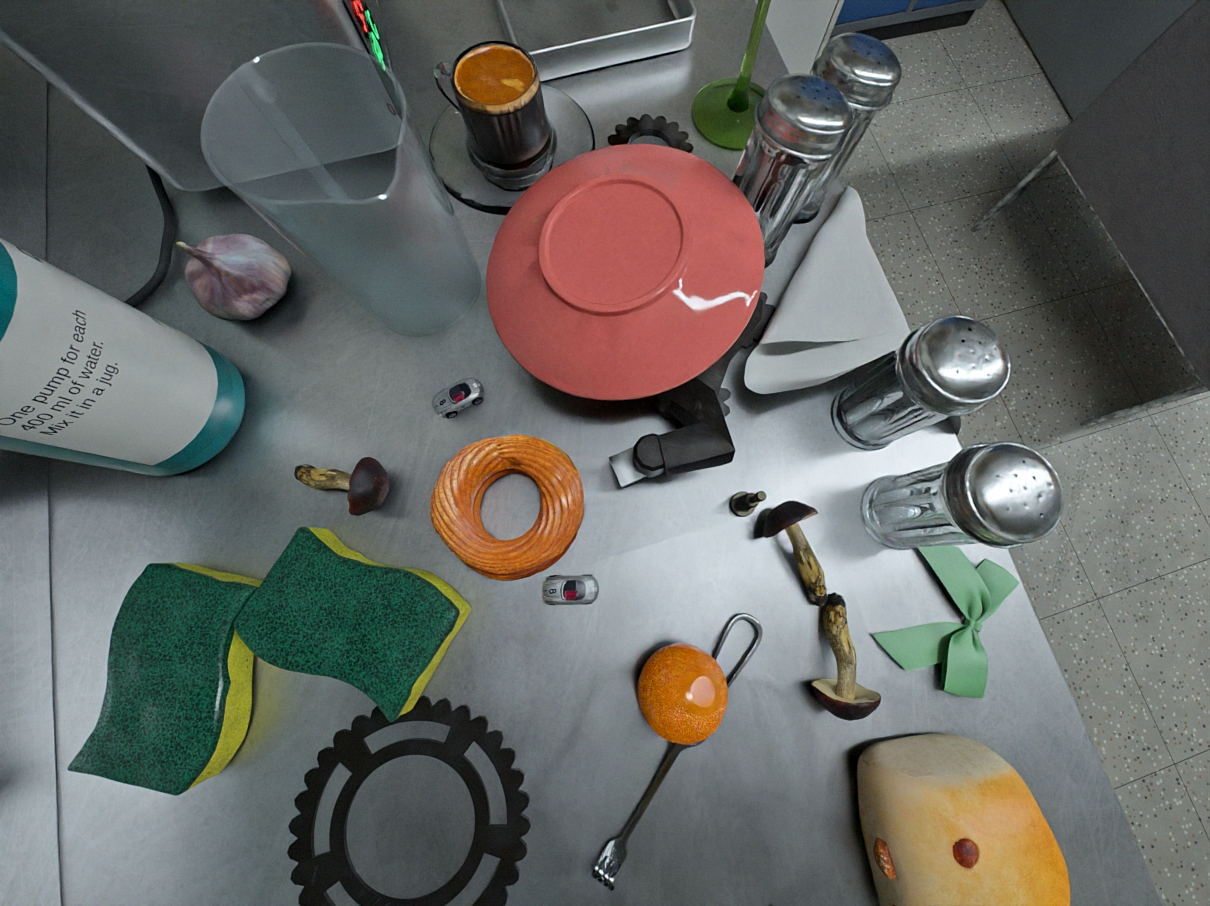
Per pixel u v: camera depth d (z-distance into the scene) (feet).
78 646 0.882
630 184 0.842
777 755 0.878
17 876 0.743
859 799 0.832
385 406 1.008
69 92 0.819
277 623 0.823
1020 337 4.328
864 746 0.886
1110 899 0.839
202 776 0.787
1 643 0.806
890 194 4.645
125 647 0.806
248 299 0.963
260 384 1.011
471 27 1.256
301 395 1.008
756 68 1.253
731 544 0.964
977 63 5.080
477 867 0.815
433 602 0.835
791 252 1.126
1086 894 0.840
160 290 1.054
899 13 4.814
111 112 0.864
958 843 0.692
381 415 1.004
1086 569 3.857
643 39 1.191
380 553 0.939
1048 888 0.672
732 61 1.256
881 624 0.937
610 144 1.171
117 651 0.804
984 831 0.692
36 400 0.642
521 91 0.951
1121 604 3.801
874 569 0.962
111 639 0.808
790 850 0.843
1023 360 4.275
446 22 1.258
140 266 1.066
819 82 0.765
